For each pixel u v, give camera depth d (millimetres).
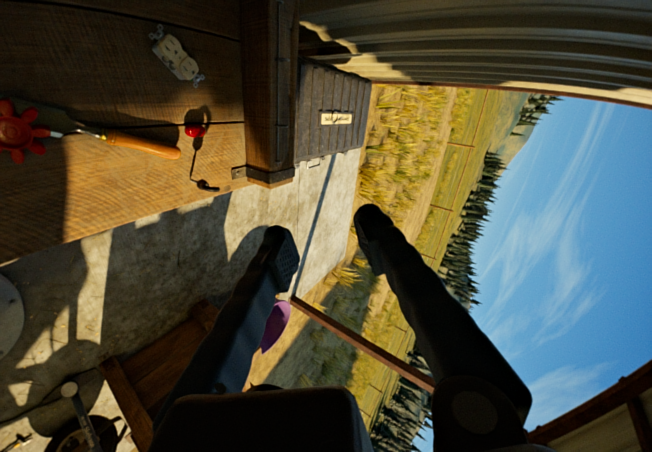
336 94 1089
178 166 449
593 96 1604
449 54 1194
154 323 1406
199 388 72
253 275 127
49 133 265
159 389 1175
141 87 357
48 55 256
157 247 1290
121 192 381
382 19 807
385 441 43100
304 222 2520
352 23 888
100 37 293
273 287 136
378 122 3354
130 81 342
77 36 273
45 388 976
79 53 281
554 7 526
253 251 1984
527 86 1663
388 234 127
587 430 1272
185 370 80
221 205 1571
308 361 4097
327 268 3450
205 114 461
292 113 539
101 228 371
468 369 56
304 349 3734
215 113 477
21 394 890
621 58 678
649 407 982
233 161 553
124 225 1115
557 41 754
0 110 220
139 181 399
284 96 502
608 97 1547
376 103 3101
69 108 293
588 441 1215
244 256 1911
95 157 336
